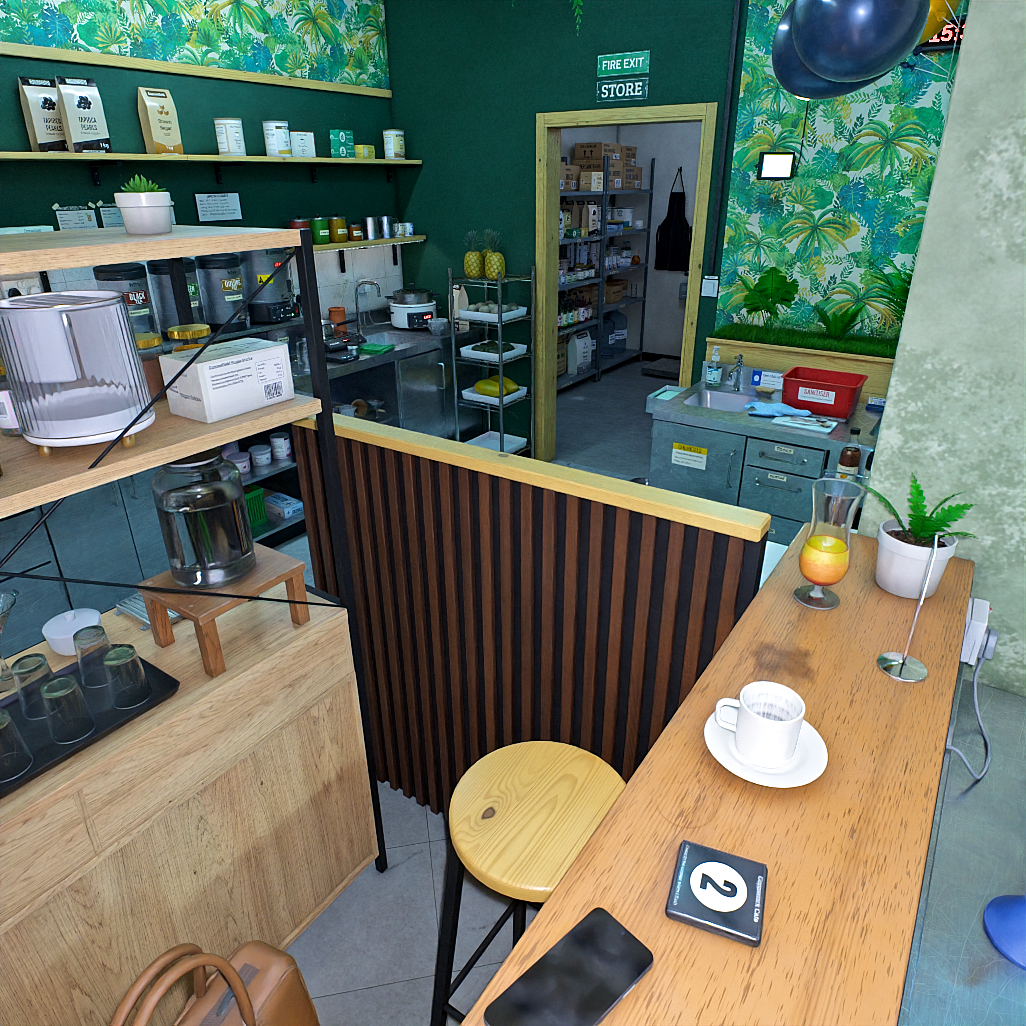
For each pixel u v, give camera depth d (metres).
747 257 3.668
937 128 3.036
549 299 4.466
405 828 2.154
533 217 4.275
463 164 4.416
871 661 1.037
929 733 0.901
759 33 3.281
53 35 2.952
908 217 3.211
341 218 4.178
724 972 0.629
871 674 1.010
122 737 1.254
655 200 7.058
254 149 3.844
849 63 1.092
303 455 1.884
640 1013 0.599
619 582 1.434
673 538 1.326
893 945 0.649
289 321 3.905
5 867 1.105
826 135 3.278
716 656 1.052
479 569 1.674
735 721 0.907
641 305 7.535
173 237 1.133
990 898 0.958
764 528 1.241
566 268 6.524
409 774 2.161
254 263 3.682
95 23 3.071
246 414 1.330
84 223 3.227
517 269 4.466
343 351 4.116
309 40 3.963
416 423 4.464
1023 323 1.143
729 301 3.800
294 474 4.017
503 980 0.625
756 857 0.738
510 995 0.605
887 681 0.995
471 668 1.796
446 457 1.576
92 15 3.054
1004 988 0.849
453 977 1.745
